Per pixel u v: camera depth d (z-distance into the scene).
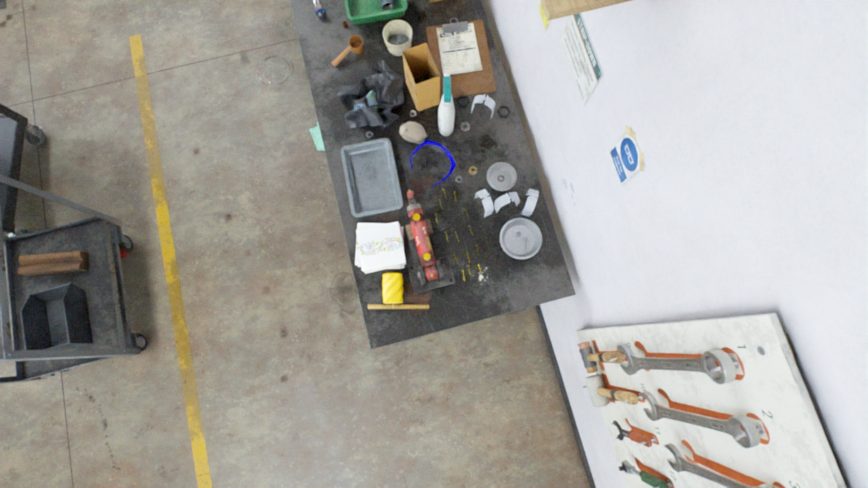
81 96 2.774
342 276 2.563
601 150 1.271
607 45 1.098
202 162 2.693
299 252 2.589
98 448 2.390
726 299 0.905
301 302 2.535
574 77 1.313
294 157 2.698
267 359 2.476
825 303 0.682
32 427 2.410
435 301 1.638
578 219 1.573
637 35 0.970
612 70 1.105
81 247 2.350
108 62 2.818
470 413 2.422
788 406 0.763
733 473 0.975
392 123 1.769
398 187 1.678
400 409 2.427
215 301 2.536
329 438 2.399
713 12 0.750
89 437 2.401
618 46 1.053
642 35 0.953
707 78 0.801
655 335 1.162
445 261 1.648
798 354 0.759
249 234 2.609
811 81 0.614
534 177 1.727
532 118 1.776
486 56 1.821
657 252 1.117
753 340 0.806
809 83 0.617
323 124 1.769
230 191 2.658
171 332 2.504
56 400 2.436
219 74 2.802
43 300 2.279
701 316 1.004
